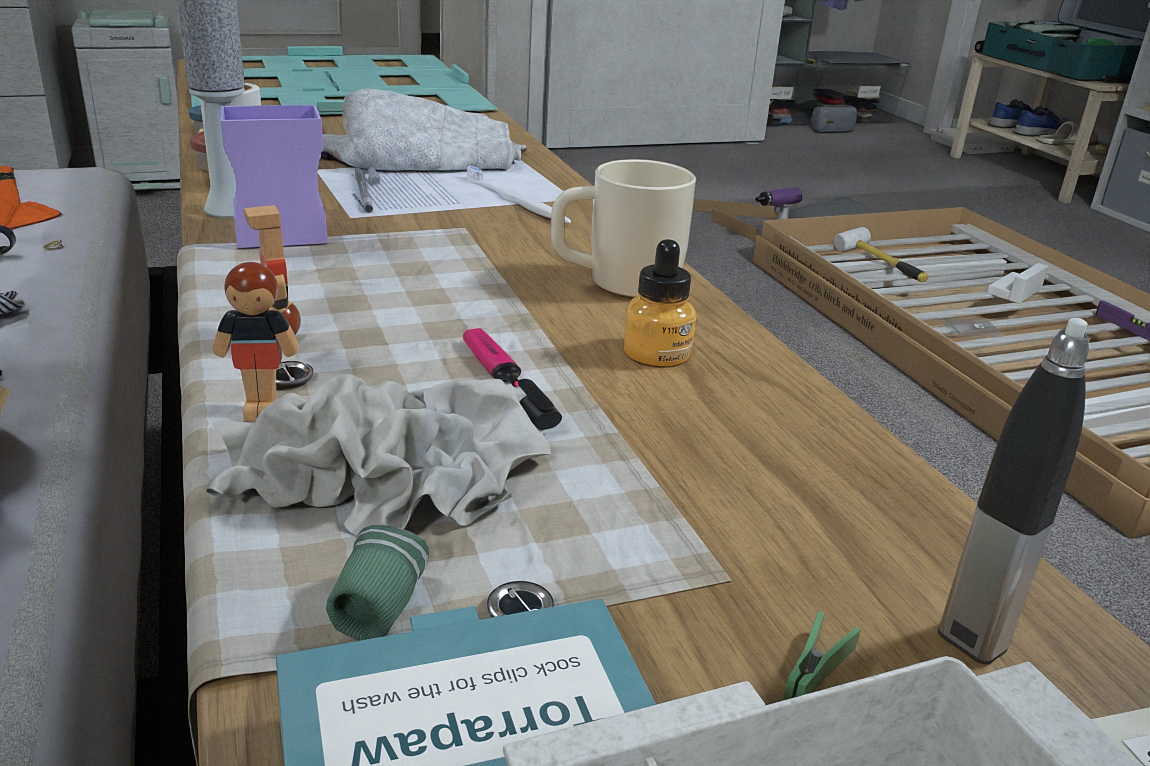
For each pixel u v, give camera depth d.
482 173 1.050
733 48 4.081
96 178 1.502
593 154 3.996
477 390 0.597
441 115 1.112
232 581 0.461
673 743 0.314
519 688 0.373
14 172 1.504
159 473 1.820
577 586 0.477
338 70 1.520
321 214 0.853
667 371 0.689
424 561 0.460
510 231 0.928
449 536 0.506
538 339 0.721
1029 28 3.833
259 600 0.452
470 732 0.353
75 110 3.320
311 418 0.522
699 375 0.686
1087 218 3.615
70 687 0.637
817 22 4.963
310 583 0.468
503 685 0.374
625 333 0.704
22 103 2.805
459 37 4.195
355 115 1.072
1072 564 1.736
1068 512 1.882
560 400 0.641
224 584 0.458
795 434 0.621
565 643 0.396
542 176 1.094
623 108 4.027
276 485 0.501
